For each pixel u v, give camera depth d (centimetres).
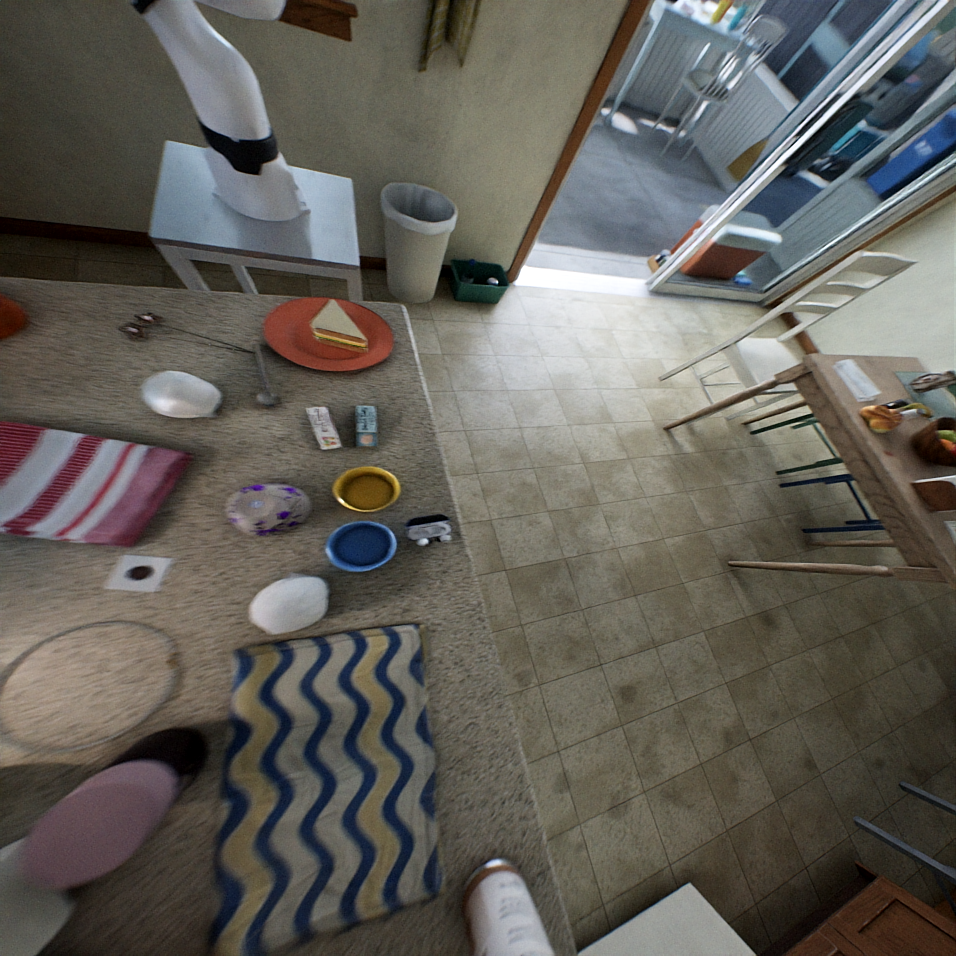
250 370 48.4
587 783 120.6
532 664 129.7
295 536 42.4
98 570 36.2
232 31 92.4
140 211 133.5
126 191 126.0
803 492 207.0
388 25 95.7
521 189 148.2
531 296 203.0
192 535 39.5
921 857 124.8
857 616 183.2
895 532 114.3
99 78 97.2
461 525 48.8
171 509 39.9
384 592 42.9
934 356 208.4
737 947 96.3
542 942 29.4
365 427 48.3
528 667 128.9
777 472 205.6
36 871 23.3
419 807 36.0
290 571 40.9
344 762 35.8
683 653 148.1
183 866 30.5
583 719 127.7
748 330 157.6
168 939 28.9
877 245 221.7
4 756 30.0
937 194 188.1
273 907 30.9
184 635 36.2
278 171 62.1
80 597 35.0
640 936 102.1
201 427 43.9
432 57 103.4
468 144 128.0
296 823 33.2
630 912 110.8
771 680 155.2
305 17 91.4
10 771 29.8
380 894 32.9
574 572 147.7
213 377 46.6
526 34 101.6
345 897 32.3
